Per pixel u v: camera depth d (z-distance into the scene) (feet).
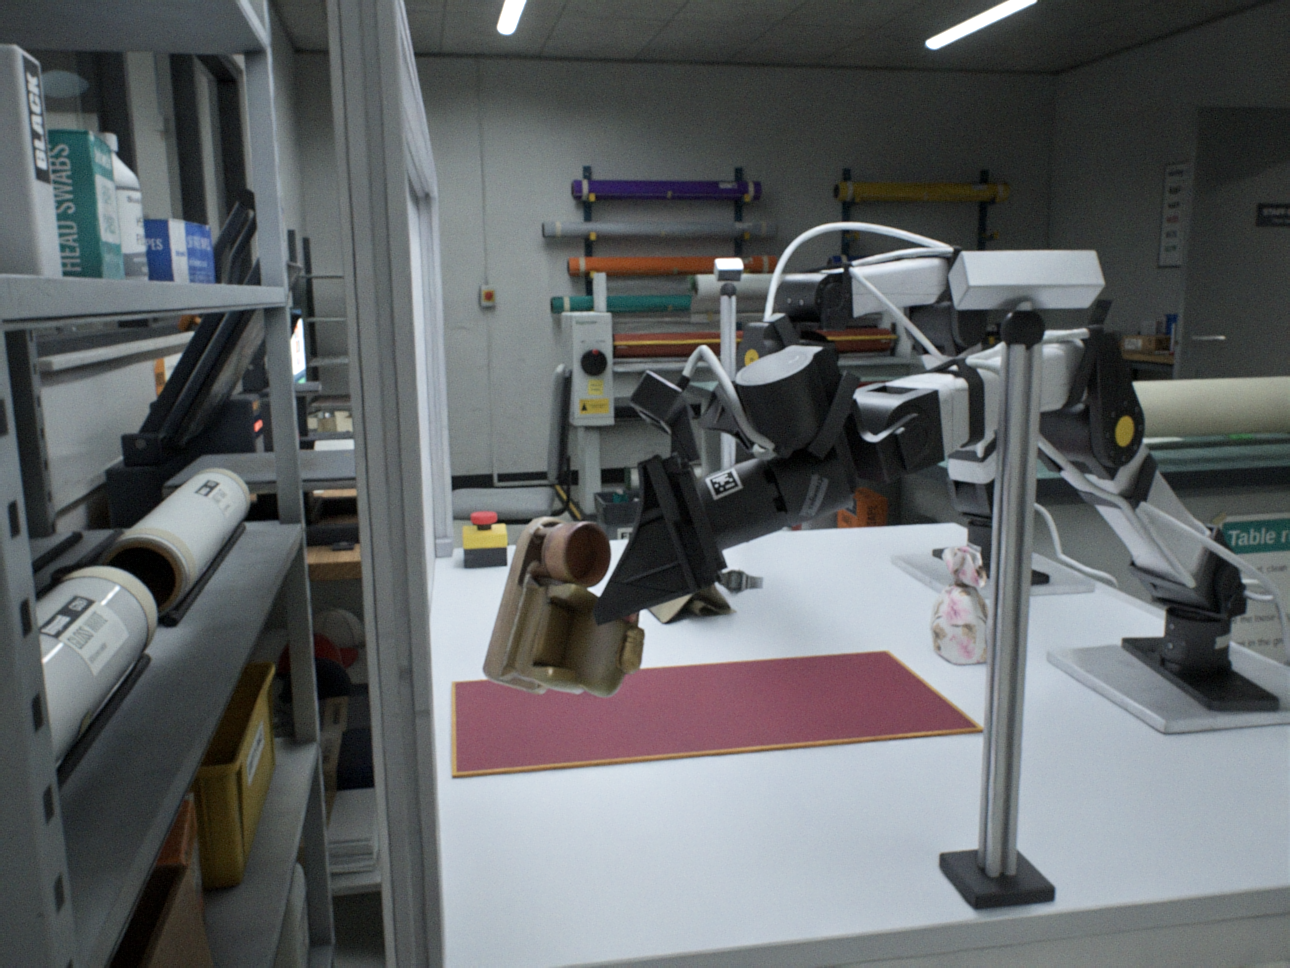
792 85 23.194
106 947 2.130
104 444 7.092
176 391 6.650
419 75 21.644
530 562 2.774
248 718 5.713
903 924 2.391
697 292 18.679
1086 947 2.504
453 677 3.967
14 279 1.820
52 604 3.064
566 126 22.392
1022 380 2.300
